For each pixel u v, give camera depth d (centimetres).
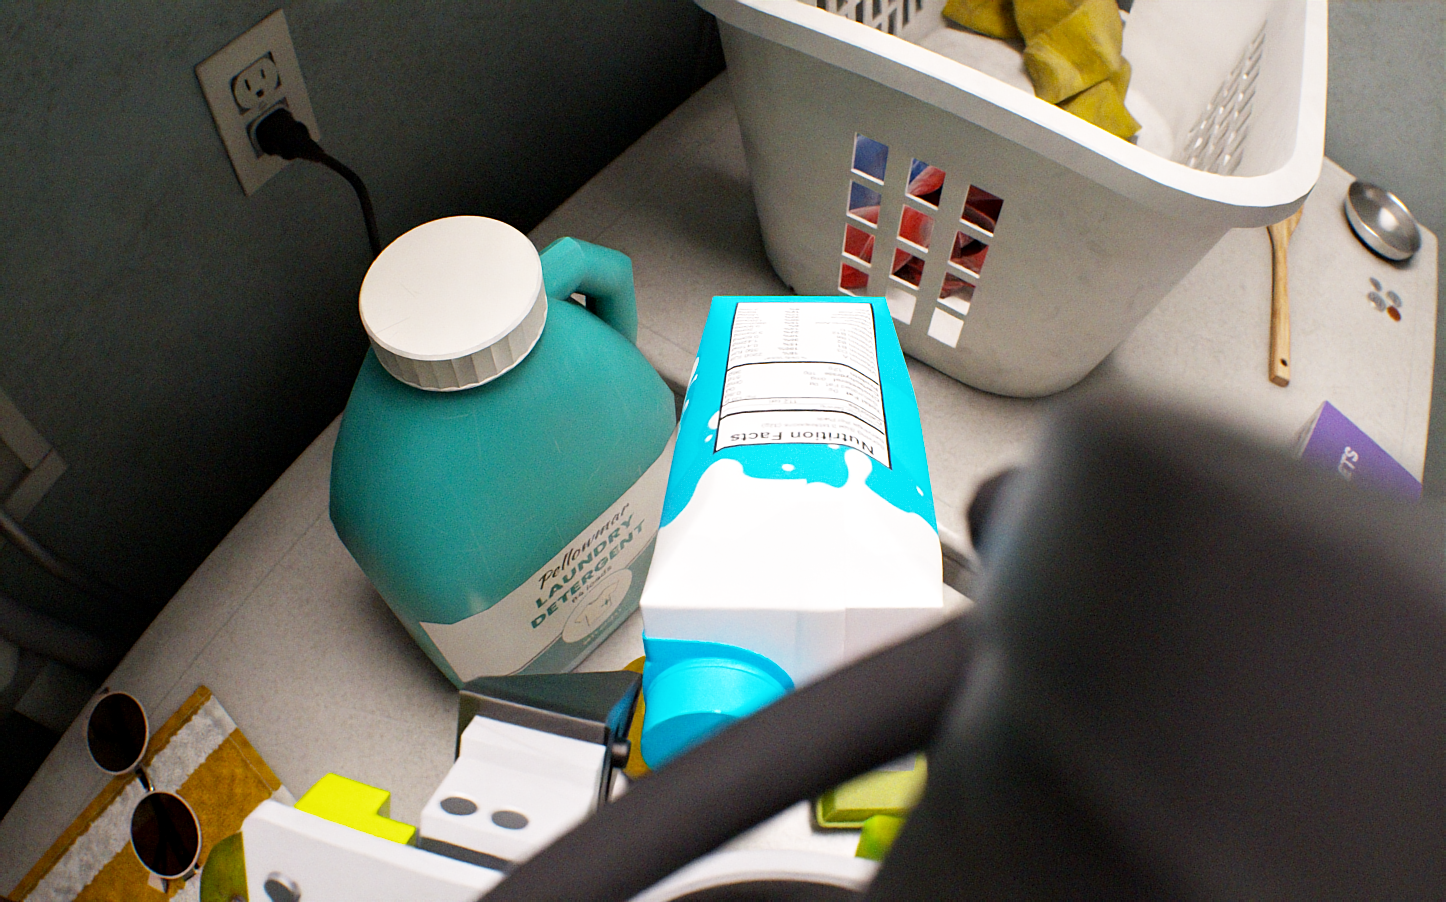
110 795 44.8
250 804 45.9
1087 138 37.7
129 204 45.8
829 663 18.2
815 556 18.2
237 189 53.4
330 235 64.0
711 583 18.0
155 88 42.9
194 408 59.9
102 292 47.1
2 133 34.7
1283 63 49.6
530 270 32.0
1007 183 44.7
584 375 36.1
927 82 39.8
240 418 65.0
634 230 69.7
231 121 49.2
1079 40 77.5
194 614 52.1
